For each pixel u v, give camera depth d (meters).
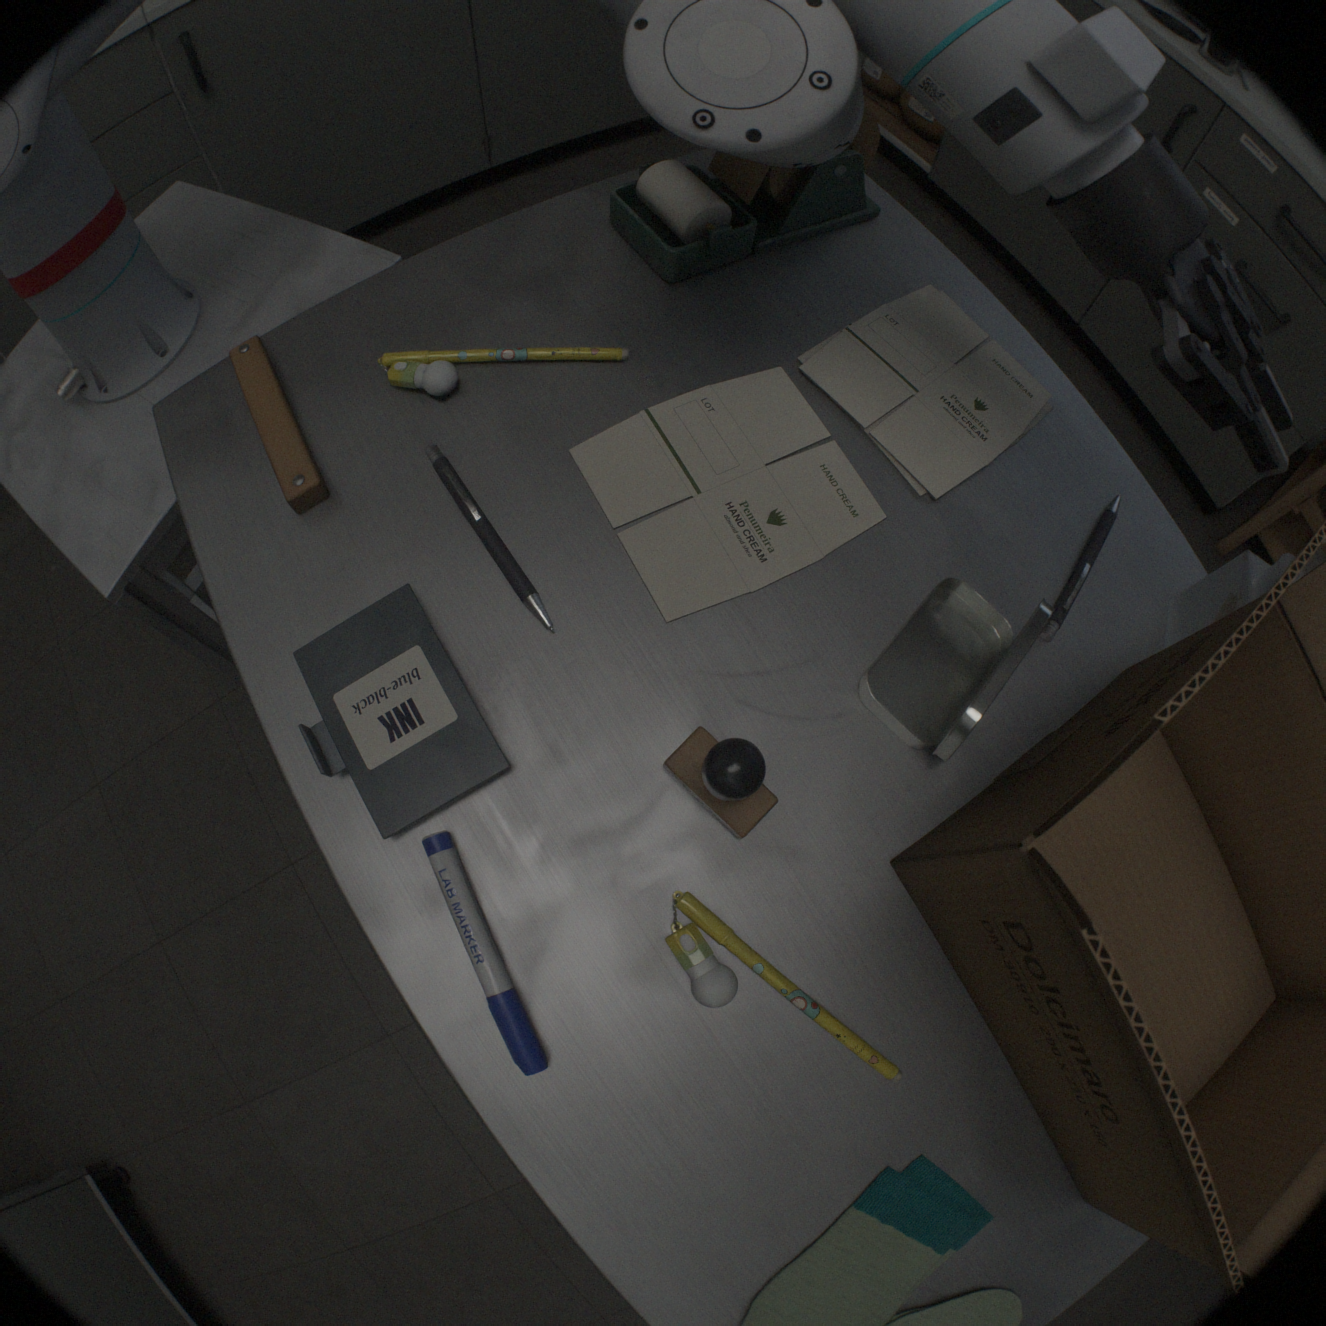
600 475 0.457
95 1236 0.793
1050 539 0.460
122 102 0.805
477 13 1.070
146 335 0.564
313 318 0.491
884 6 0.211
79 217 0.407
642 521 0.452
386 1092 1.122
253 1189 1.048
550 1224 1.068
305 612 0.433
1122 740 0.282
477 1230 1.058
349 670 0.409
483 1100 0.366
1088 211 0.248
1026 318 1.575
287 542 0.444
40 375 0.603
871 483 0.464
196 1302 0.949
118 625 1.315
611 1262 0.341
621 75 1.409
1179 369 0.254
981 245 1.637
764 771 0.352
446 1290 1.017
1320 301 0.812
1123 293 1.272
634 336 0.488
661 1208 0.352
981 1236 0.344
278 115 1.065
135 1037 1.110
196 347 0.606
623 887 0.399
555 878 0.400
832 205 0.498
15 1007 1.095
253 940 1.178
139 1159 1.038
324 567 0.440
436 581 0.440
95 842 1.203
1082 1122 0.303
